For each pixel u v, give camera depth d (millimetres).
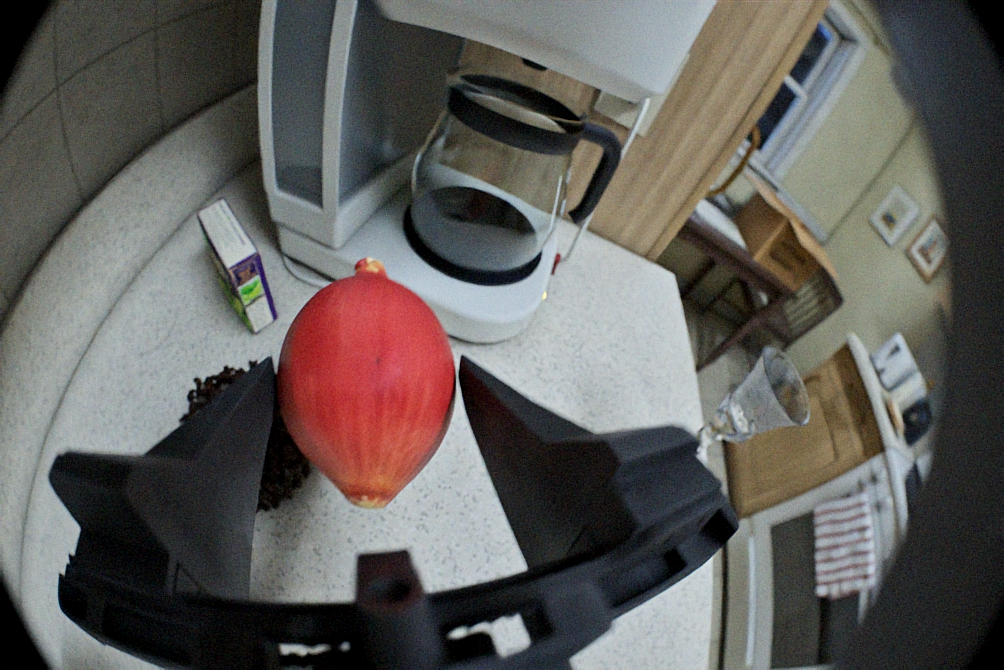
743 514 1244
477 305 266
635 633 193
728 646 889
